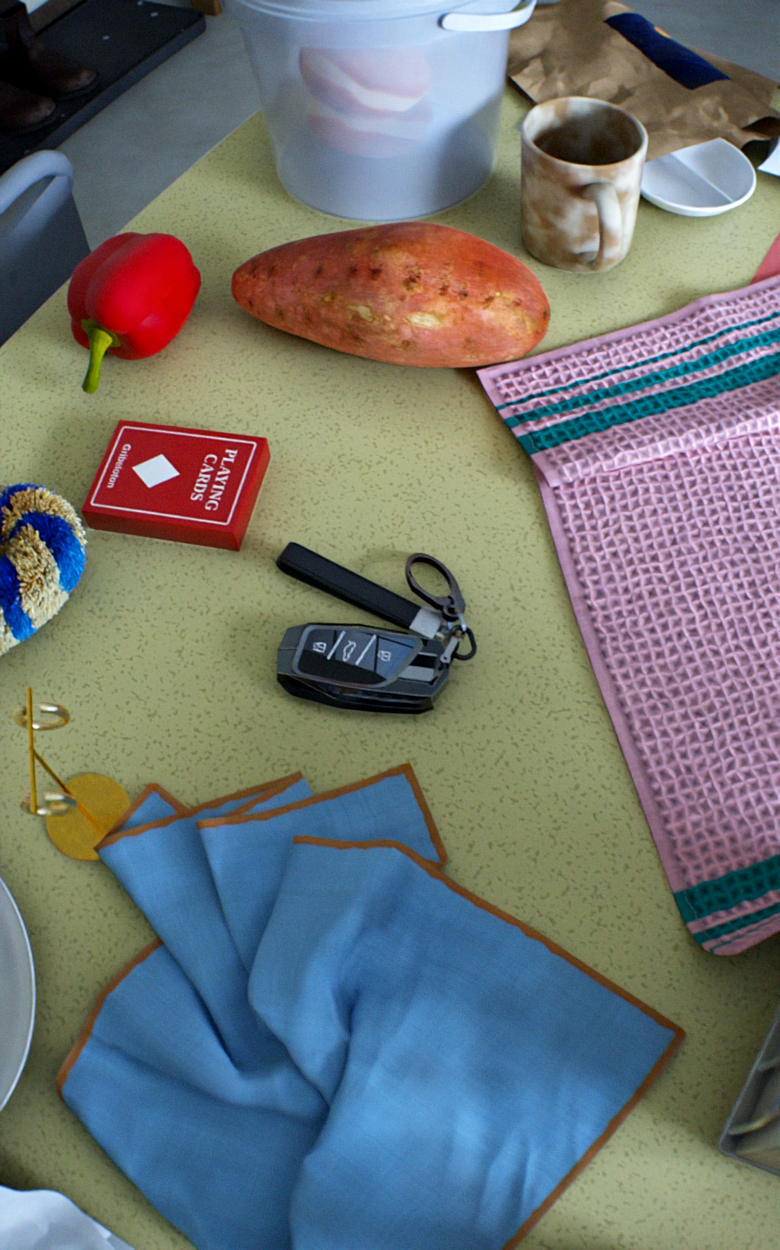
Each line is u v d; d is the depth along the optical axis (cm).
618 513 62.7
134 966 51.7
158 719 58.4
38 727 51.0
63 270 88.3
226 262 74.0
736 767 55.4
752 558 61.0
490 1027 50.1
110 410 68.3
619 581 60.7
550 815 55.1
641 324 69.4
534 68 82.0
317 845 53.0
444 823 55.1
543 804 55.3
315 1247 42.6
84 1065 49.3
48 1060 50.0
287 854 54.3
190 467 63.5
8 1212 44.0
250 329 70.8
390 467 65.1
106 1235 45.4
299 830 54.9
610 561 61.3
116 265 64.3
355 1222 44.0
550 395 66.8
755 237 73.6
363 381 68.3
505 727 57.4
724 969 50.9
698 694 57.4
